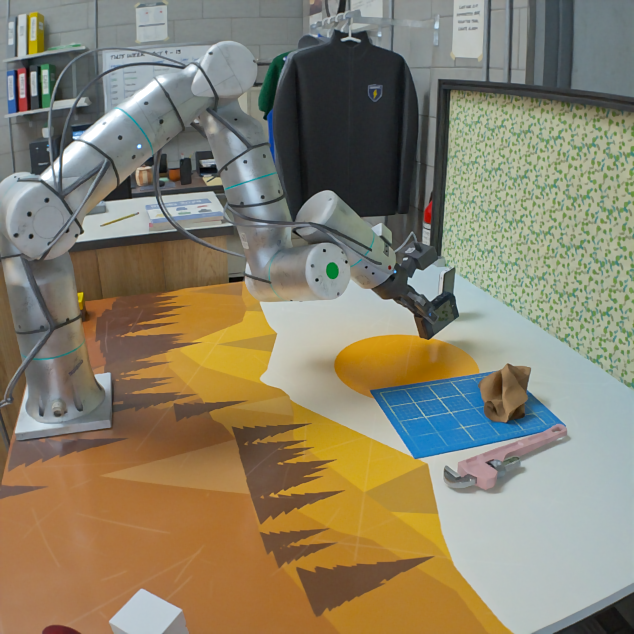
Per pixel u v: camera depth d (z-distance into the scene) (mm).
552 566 675
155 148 874
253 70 904
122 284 1632
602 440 926
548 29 1487
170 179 3556
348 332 1329
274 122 2059
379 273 1068
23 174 841
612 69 1378
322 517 775
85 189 797
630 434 937
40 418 933
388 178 2287
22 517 737
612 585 632
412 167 2285
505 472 859
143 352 1230
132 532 733
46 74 3129
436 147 1657
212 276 1709
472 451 912
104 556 687
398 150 2300
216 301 1503
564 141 1168
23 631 552
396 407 1031
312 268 957
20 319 872
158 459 886
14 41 2958
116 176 836
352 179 2256
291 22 3739
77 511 762
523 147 1312
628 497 786
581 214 1160
